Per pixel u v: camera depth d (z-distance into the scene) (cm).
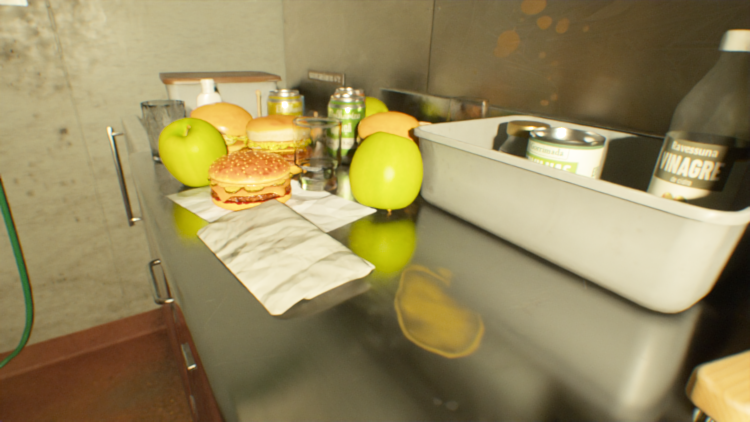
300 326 29.9
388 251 41.0
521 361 26.9
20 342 131.3
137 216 141.6
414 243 42.7
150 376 138.2
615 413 23.2
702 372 21.8
